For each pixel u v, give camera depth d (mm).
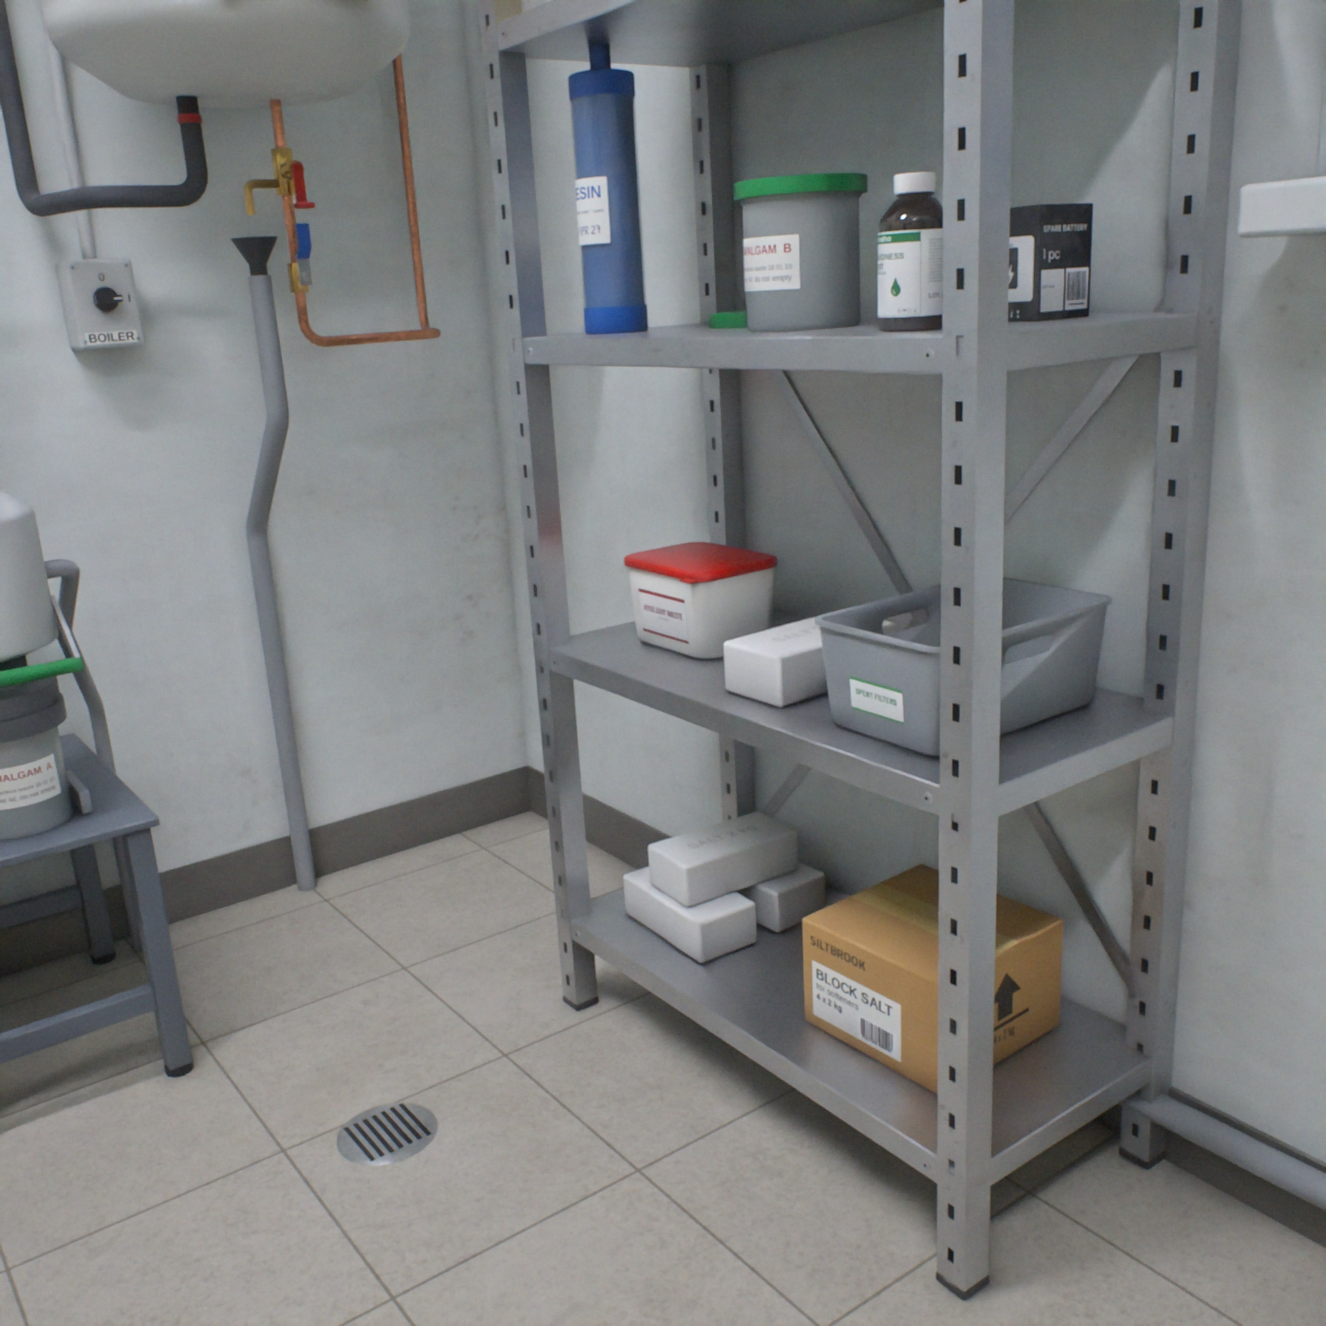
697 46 1482
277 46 1539
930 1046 1317
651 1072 1635
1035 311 1169
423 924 2057
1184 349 1171
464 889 2170
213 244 1946
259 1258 1354
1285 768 1217
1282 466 1158
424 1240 1366
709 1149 1483
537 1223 1381
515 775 2448
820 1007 1445
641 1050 1683
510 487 2298
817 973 1436
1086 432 1315
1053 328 1044
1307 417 1131
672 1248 1334
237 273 1975
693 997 1535
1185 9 1105
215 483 2018
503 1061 1677
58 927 2004
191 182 1714
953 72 956
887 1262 1298
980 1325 1214
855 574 1632
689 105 1699
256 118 1947
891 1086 1345
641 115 1784
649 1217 1380
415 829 2344
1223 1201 1354
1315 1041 1251
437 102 2107
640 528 1996
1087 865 1431
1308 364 1121
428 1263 1333
